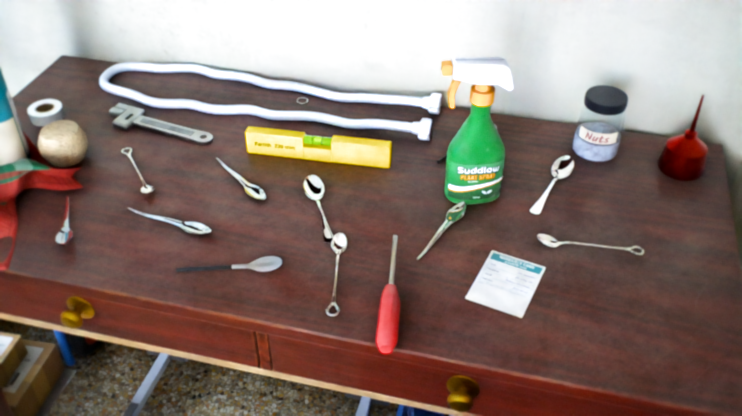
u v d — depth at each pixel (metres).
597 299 0.989
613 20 1.196
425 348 0.928
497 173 1.106
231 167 1.208
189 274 1.026
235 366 1.082
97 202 1.143
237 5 1.350
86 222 1.108
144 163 1.217
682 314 0.969
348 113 1.327
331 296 0.995
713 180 1.180
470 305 0.982
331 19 1.320
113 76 1.425
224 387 1.844
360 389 1.038
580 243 1.062
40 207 1.134
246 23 1.367
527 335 0.943
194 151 1.242
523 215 1.118
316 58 1.375
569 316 0.967
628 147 1.248
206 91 1.384
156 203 1.141
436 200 1.145
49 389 1.823
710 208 1.129
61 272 1.029
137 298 0.996
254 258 1.049
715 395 0.875
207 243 1.073
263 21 1.356
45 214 1.122
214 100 1.360
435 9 1.260
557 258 1.048
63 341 1.826
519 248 1.064
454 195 1.127
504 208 1.130
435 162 1.218
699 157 1.158
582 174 1.193
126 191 1.163
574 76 1.270
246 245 1.070
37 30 1.497
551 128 1.290
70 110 1.336
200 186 1.172
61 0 1.439
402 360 0.936
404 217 1.115
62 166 1.198
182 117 1.319
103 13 1.433
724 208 1.129
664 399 0.871
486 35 1.265
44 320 1.130
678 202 1.140
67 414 1.786
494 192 1.128
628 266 1.036
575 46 1.238
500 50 1.275
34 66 1.556
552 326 0.955
